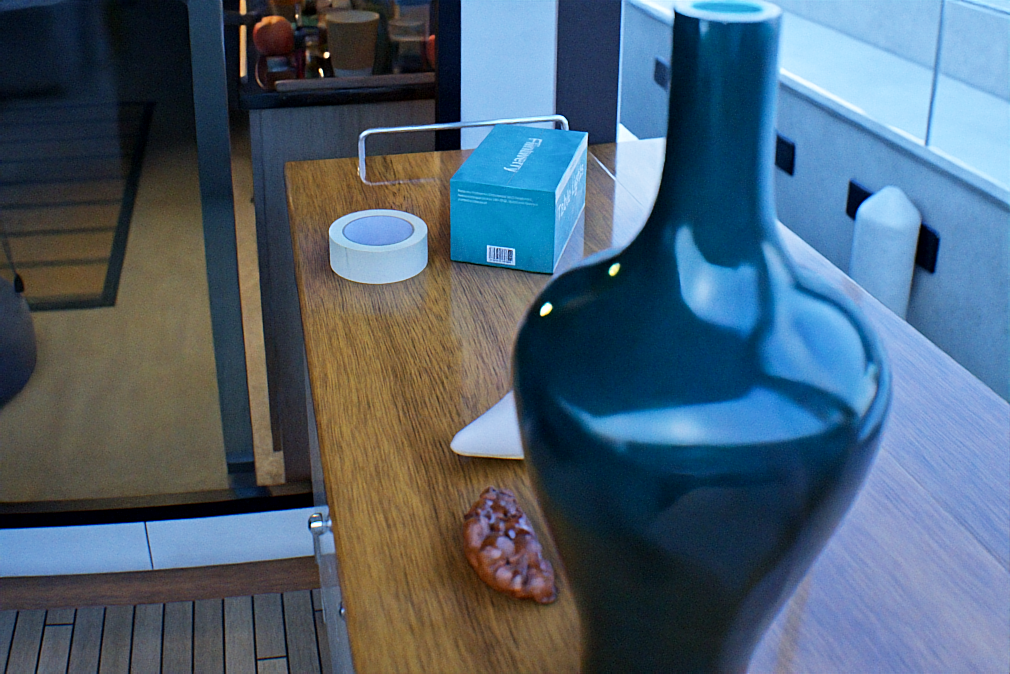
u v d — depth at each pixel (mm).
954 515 726
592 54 1621
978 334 3147
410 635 565
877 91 4227
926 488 763
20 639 1444
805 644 544
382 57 1963
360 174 1349
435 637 564
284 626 1529
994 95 4118
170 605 1561
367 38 1802
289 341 1836
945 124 3765
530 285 1035
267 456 2000
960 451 808
